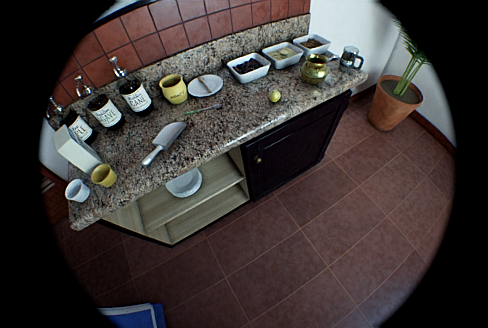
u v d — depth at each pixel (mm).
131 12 529
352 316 984
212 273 1197
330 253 1204
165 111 741
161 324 960
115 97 704
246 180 1054
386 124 1616
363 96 2001
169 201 1015
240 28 782
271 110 694
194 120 698
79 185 560
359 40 1262
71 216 520
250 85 786
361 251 1187
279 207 1406
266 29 833
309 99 713
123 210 834
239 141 651
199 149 621
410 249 1145
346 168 1536
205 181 1065
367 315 971
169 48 695
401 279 1051
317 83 739
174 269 1222
